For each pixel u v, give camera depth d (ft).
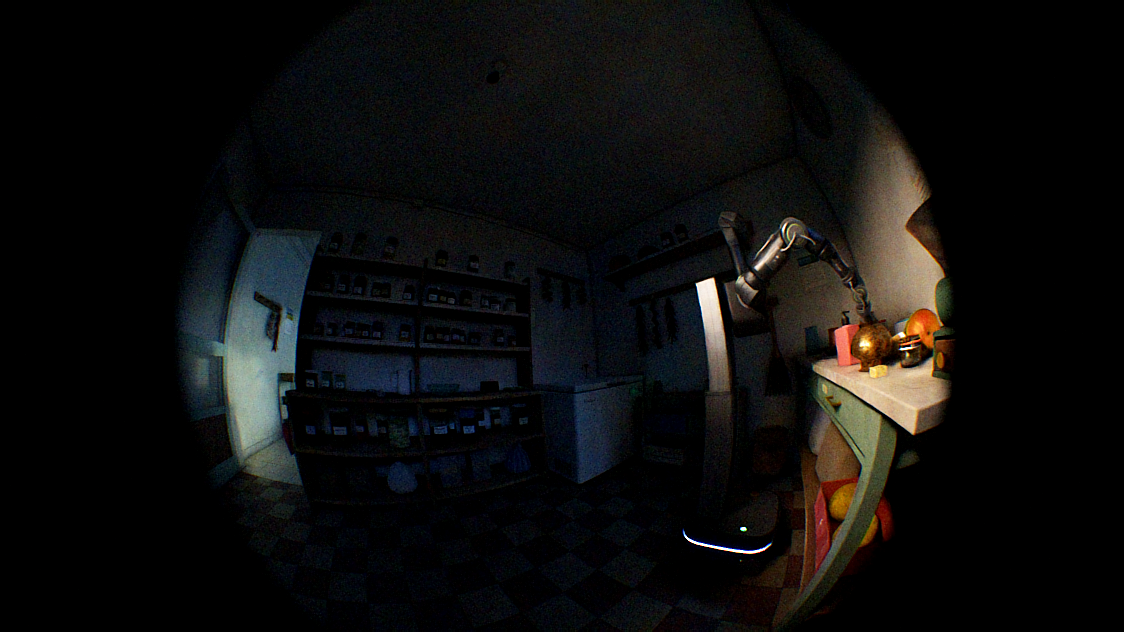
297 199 2.440
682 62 1.689
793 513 1.461
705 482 2.037
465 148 3.950
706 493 1.978
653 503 3.553
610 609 1.136
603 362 8.624
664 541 2.301
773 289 4.023
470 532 2.750
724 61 1.274
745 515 1.598
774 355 3.790
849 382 0.688
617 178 5.442
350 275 3.857
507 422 6.067
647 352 7.126
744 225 2.198
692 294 5.978
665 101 2.769
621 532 2.798
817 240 1.015
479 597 1.268
